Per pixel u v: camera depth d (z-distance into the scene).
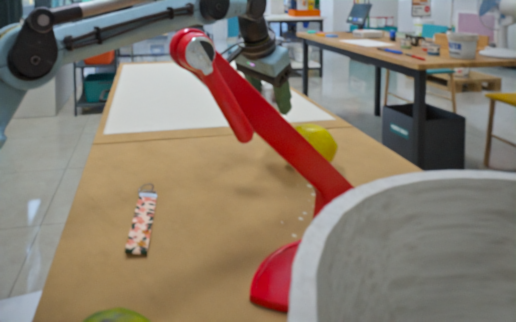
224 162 0.675
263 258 0.431
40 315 0.358
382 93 4.165
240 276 0.404
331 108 3.641
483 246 0.208
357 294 0.181
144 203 0.535
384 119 2.276
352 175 0.624
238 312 0.359
